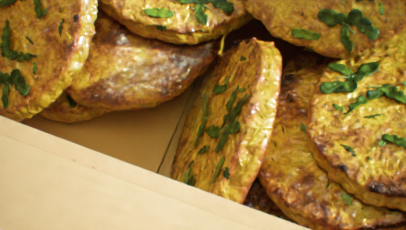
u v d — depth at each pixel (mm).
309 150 458
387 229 438
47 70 477
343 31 456
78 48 473
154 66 491
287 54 536
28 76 482
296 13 465
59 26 477
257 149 433
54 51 477
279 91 443
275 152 459
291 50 537
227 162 437
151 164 512
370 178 435
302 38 464
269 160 457
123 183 390
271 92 440
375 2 449
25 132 404
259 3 471
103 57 494
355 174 436
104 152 515
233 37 540
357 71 462
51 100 482
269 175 452
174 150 519
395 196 431
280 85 446
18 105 483
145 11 482
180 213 382
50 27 481
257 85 440
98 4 494
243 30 542
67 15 477
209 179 450
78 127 520
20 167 385
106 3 486
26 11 492
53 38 478
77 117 509
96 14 479
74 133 519
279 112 470
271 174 452
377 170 436
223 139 445
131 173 396
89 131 519
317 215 441
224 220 383
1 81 489
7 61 491
